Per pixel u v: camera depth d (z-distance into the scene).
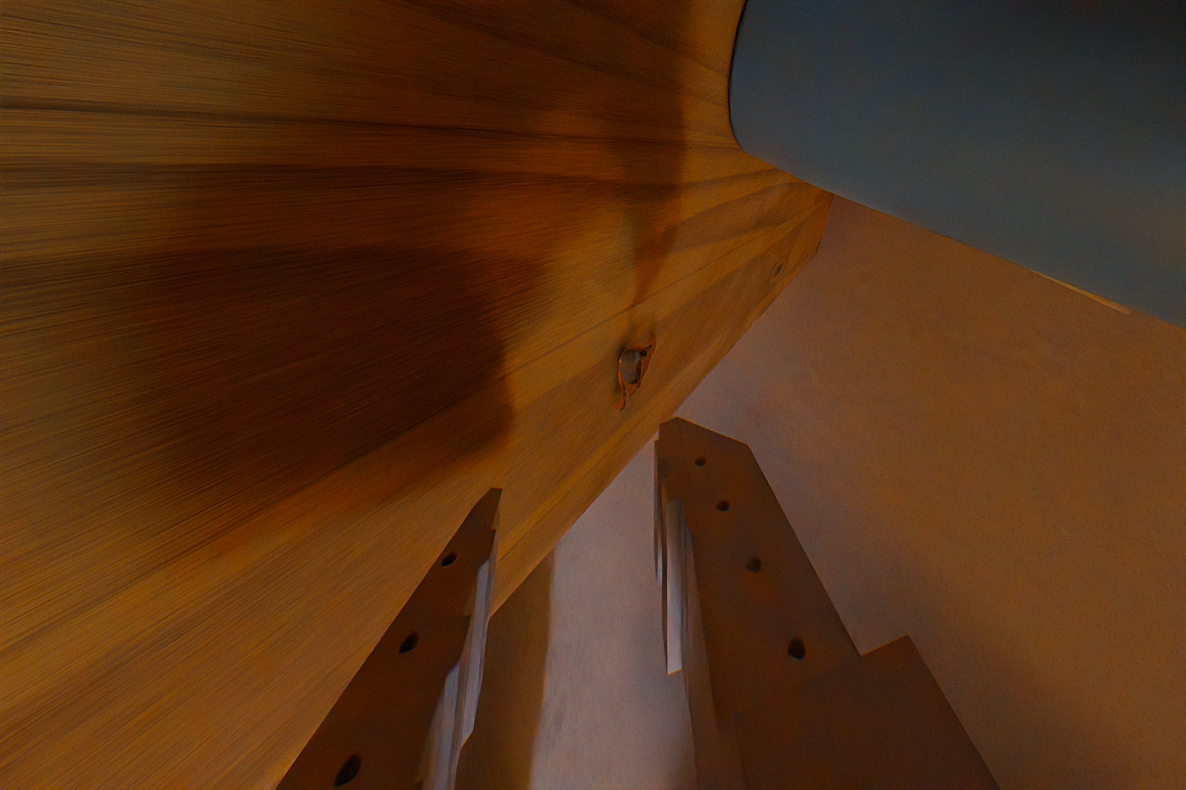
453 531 0.070
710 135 0.124
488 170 0.060
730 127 0.137
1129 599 0.253
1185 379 0.272
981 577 0.283
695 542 0.053
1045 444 0.290
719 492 0.061
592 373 0.097
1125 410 0.279
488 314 0.066
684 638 0.055
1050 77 0.085
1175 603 0.246
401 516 0.061
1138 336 0.288
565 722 0.360
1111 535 0.264
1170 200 0.075
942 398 0.322
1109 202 0.080
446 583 0.051
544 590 0.404
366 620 0.060
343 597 0.056
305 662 0.053
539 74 0.064
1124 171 0.078
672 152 0.107
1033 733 0.252
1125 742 0.237
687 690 0.052
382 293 0.051
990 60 0.090
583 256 0.084
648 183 0.100
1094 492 0.273
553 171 0.072
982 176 0.091
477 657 0.051
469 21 0.053
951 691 0.272
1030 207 0.087
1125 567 0.258
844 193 0.121
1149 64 0.080
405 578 0.064
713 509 0.058
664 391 0.139
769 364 0.384
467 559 0.054
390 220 0.050
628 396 0.111
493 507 0.062
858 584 0.308
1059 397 0.295
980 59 0.091
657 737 0.330
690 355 0.153
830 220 0.402
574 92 0.072
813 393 0.361
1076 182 0.082
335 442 0.050
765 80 0.116
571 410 0.093
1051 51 0.086
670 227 0.115
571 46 0.069
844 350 0.361
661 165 0.103
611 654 0.362
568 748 0.353
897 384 0.337
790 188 0.233
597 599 0.381
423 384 0.059
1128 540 0.261
